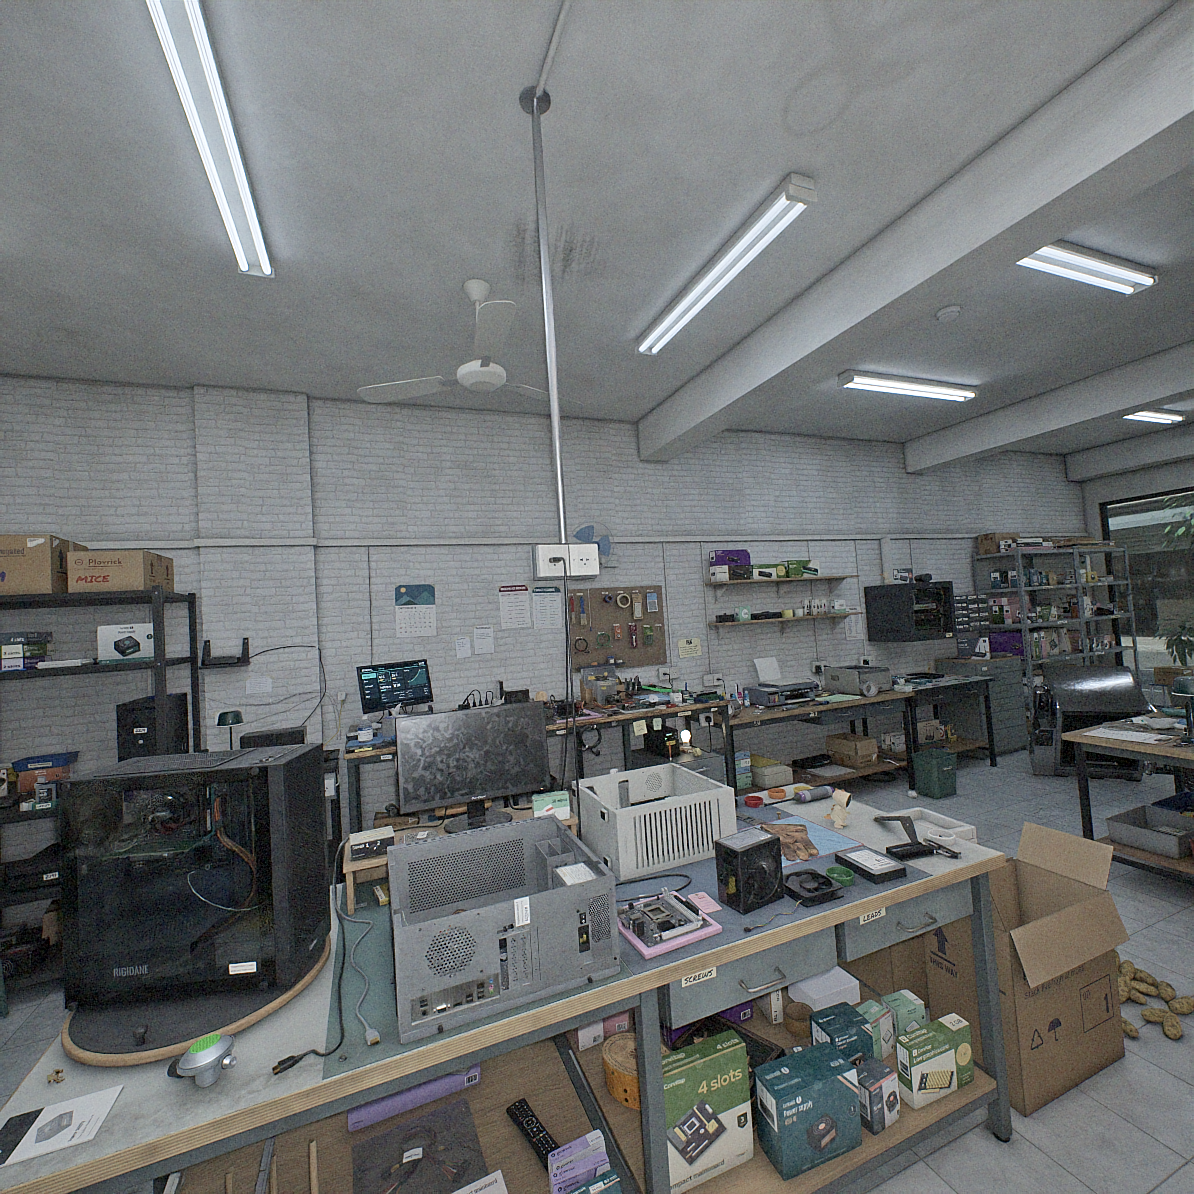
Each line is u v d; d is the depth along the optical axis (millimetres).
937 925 1490
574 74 1550
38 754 2949
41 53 1405
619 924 1317
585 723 3145
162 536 3210
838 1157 1366
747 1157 1374
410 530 3719
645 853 1588
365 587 3594
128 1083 953
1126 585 6037
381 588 3629
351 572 3568
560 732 3098
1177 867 2583
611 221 2139
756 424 4649
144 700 2859
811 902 1373
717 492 4645
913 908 1463
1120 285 2724
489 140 1744
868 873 1467
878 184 2039
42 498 3021
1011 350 3535
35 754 2945
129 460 3175
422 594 3719
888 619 4946
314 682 3398
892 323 2461
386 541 3638
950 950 1809
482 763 1693
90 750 3030
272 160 1765
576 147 1792
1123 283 2748
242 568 3295
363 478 3630
